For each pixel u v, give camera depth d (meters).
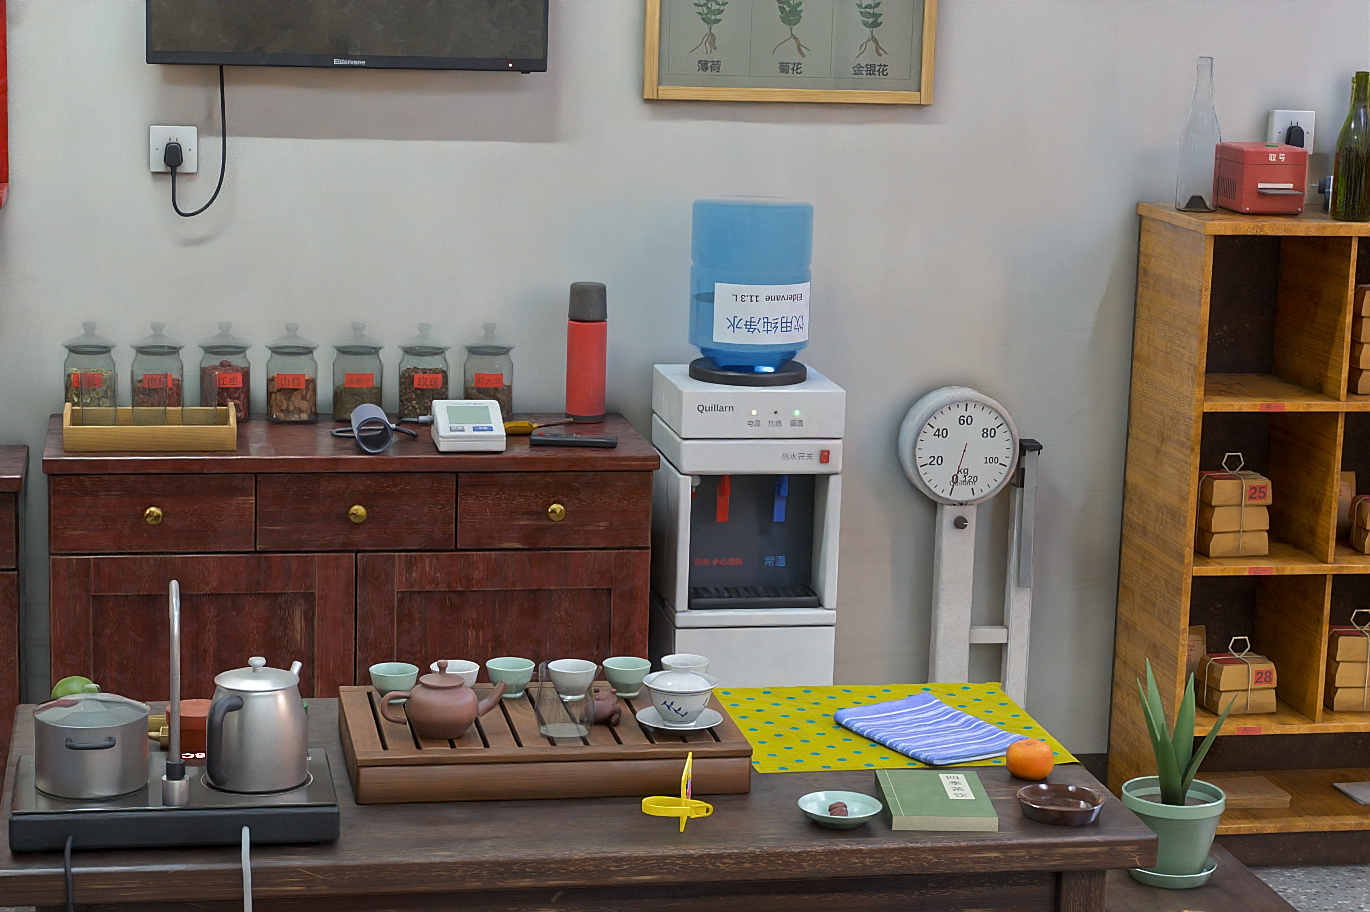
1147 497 5.557
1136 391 5.616
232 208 5.262
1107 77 5.529
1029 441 5.564
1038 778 3.635
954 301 5.558
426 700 3.508
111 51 5.167
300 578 4.980
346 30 5.163
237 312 5.301
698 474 5.180
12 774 3.533
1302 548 5.548
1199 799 4.135
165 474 4.902
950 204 5.519
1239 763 5.848
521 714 3.649
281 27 5.140
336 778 3.558
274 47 5.144
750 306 5.174
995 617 5.700
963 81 5.477
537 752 3.485
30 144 5.172
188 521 4.924
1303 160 5.376
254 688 3.295
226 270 5.282
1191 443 5.322
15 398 5.254
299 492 4.951
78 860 3.222
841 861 3.365
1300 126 5.585
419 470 4.972
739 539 5.333
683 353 5.476
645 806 3.365
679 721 3.575
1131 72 5.536
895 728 3.821
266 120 5.243
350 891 3.258
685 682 3.563
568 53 5.324
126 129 5.199
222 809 3.263
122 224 5.230
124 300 5.257
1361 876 5.510
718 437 5.166
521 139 5.338
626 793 3.515
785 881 3.419
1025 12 5.474
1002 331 5.588
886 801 3.484
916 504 5.623
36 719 3.281
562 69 5.328
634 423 5.484
